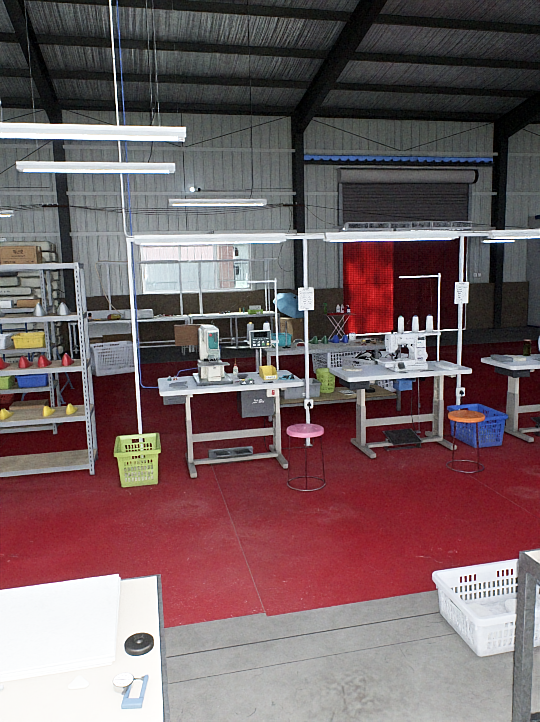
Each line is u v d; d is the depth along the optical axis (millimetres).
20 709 1177
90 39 9981
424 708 2227
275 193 13604
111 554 3517
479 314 15169
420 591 3026
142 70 11222
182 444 5726
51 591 1573
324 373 6930
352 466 4958
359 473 4785
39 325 11527
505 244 15182
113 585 1594
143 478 4723
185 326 11816
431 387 8080
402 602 2934
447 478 4618
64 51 10373
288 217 13853
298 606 2922
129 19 9498
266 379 4955
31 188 12547
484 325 15246
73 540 3717
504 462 4952
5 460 5065
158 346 12142
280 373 5243
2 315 4755
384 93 12857
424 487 4444
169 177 13133
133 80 11346
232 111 13130
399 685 2353
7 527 3937
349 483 4569
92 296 13132
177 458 5299
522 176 15017
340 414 6730
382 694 2306
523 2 9663
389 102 13317
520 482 4491
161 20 9569
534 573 1780
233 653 2578
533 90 13222
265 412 5079
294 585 3117
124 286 13260
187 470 4971
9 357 11104
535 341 12502
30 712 1168
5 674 1256
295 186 13755
